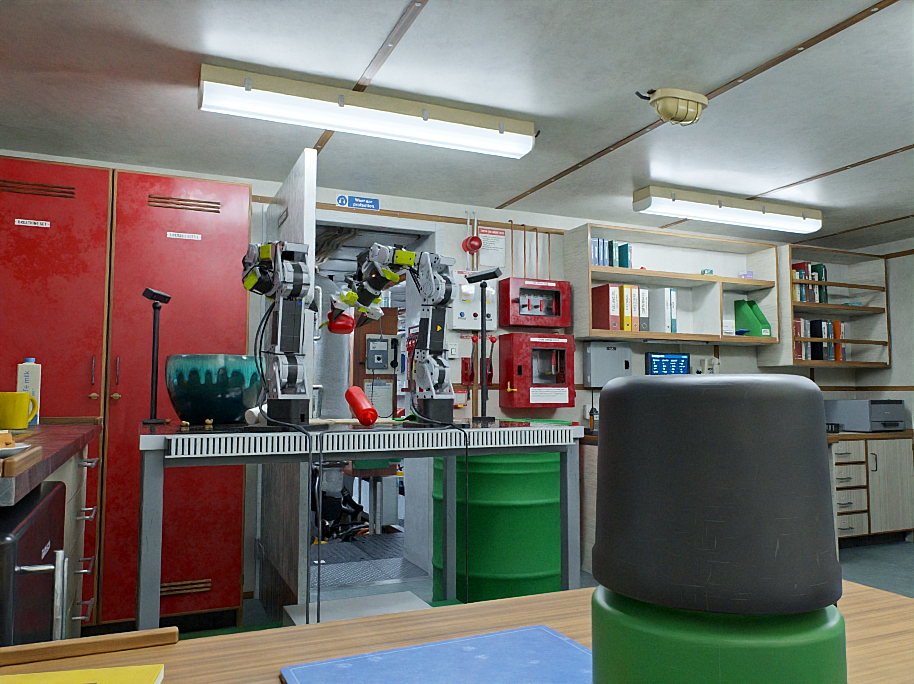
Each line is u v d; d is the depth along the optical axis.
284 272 1.734
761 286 4.688
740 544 0.194
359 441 1.673
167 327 2.986
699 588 0.195
